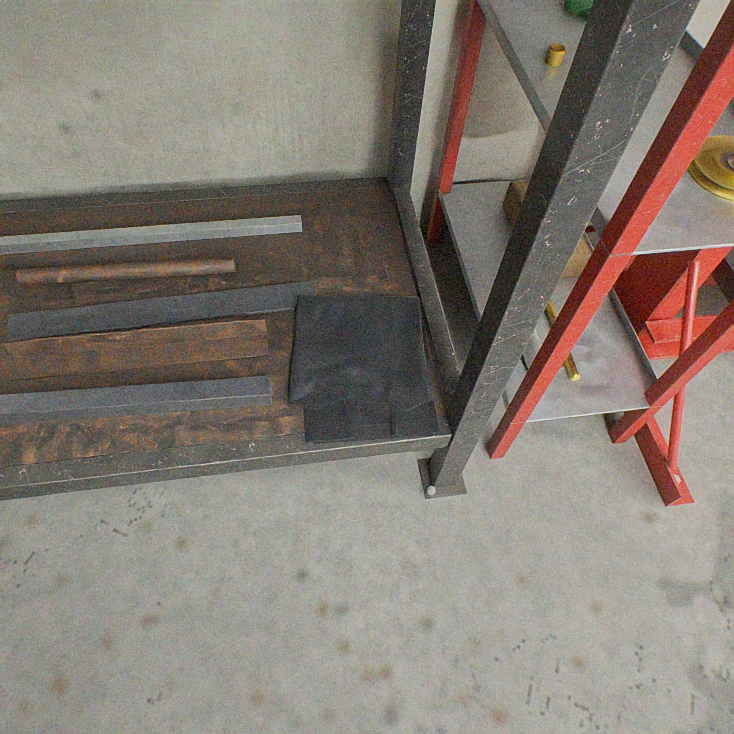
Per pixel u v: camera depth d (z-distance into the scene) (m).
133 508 0.880
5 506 0.875
